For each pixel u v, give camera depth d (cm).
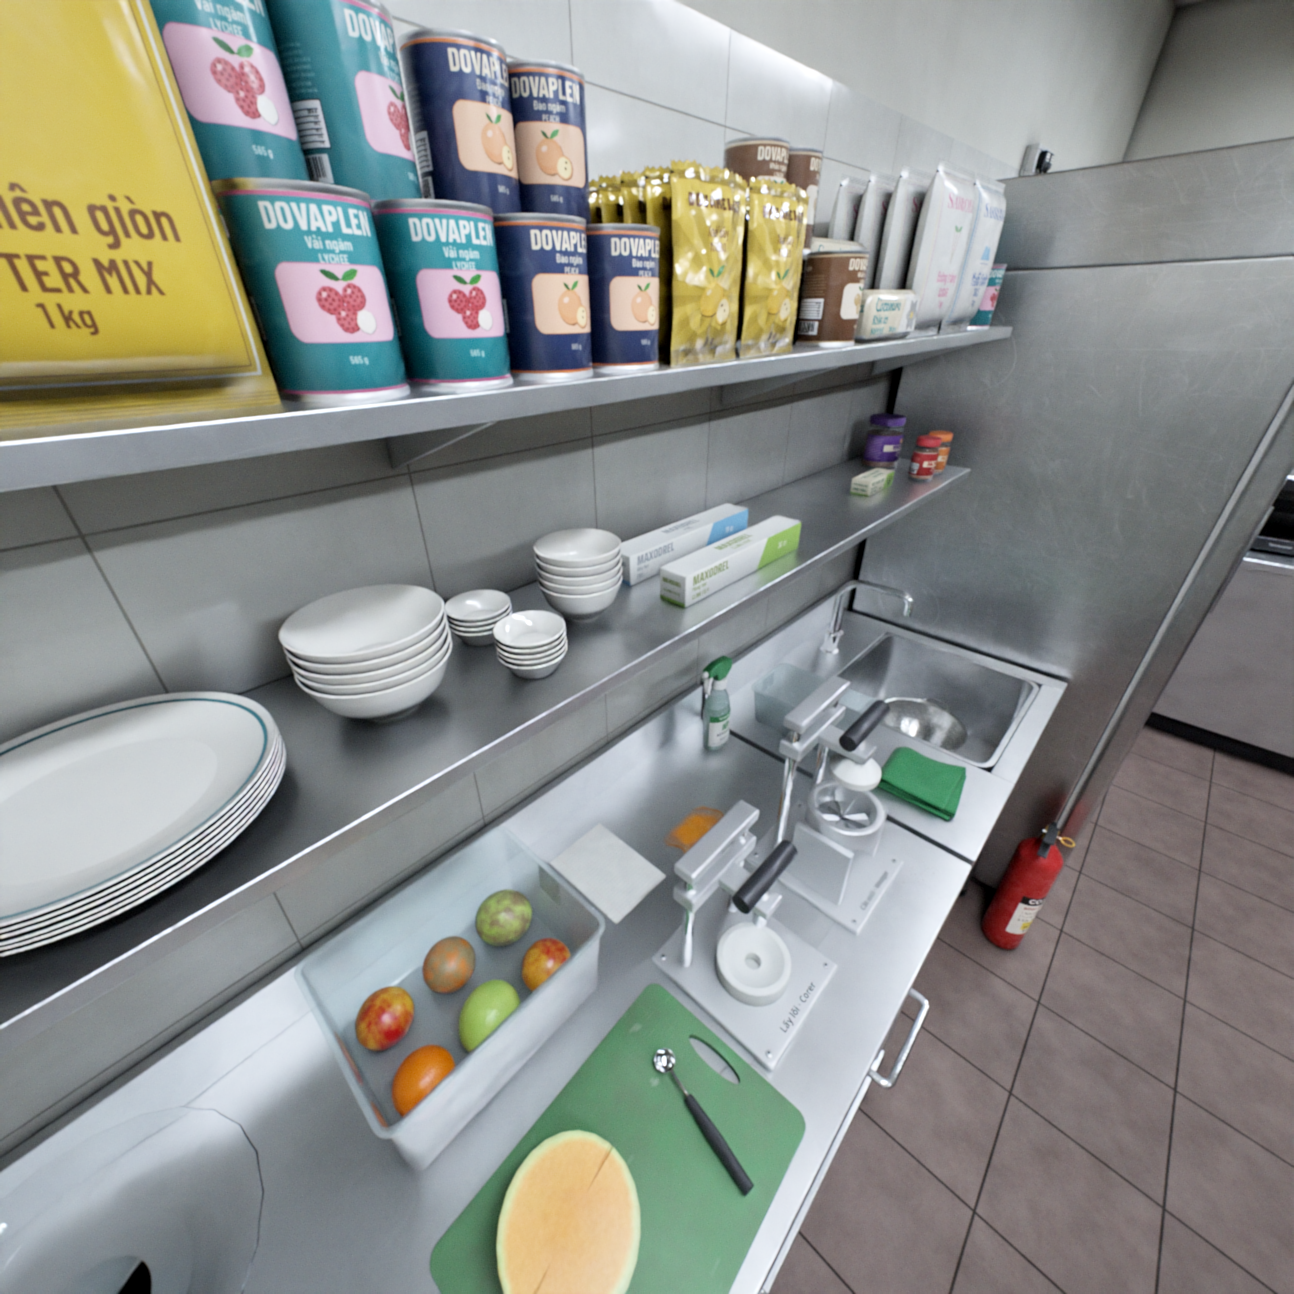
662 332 62.3
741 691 152.2
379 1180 68.4
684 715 135.7
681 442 103.9
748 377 66.4
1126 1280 122.7
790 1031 80.4
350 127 41.0
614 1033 80.3
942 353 136.9
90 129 27.0
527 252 45.0
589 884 101.8
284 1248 63.9
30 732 51.2
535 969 82.4
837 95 102.7
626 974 88.3
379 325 38.2
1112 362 126.8
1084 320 127.4
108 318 29.3
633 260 51.2
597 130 72.1
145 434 30.4
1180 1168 137.8
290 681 66.2
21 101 25.4
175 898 42.3
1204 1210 131.9
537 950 84.2
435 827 92.4
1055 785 168.9
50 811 45.7
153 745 52.3
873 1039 80.7
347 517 65.9
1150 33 216.8
